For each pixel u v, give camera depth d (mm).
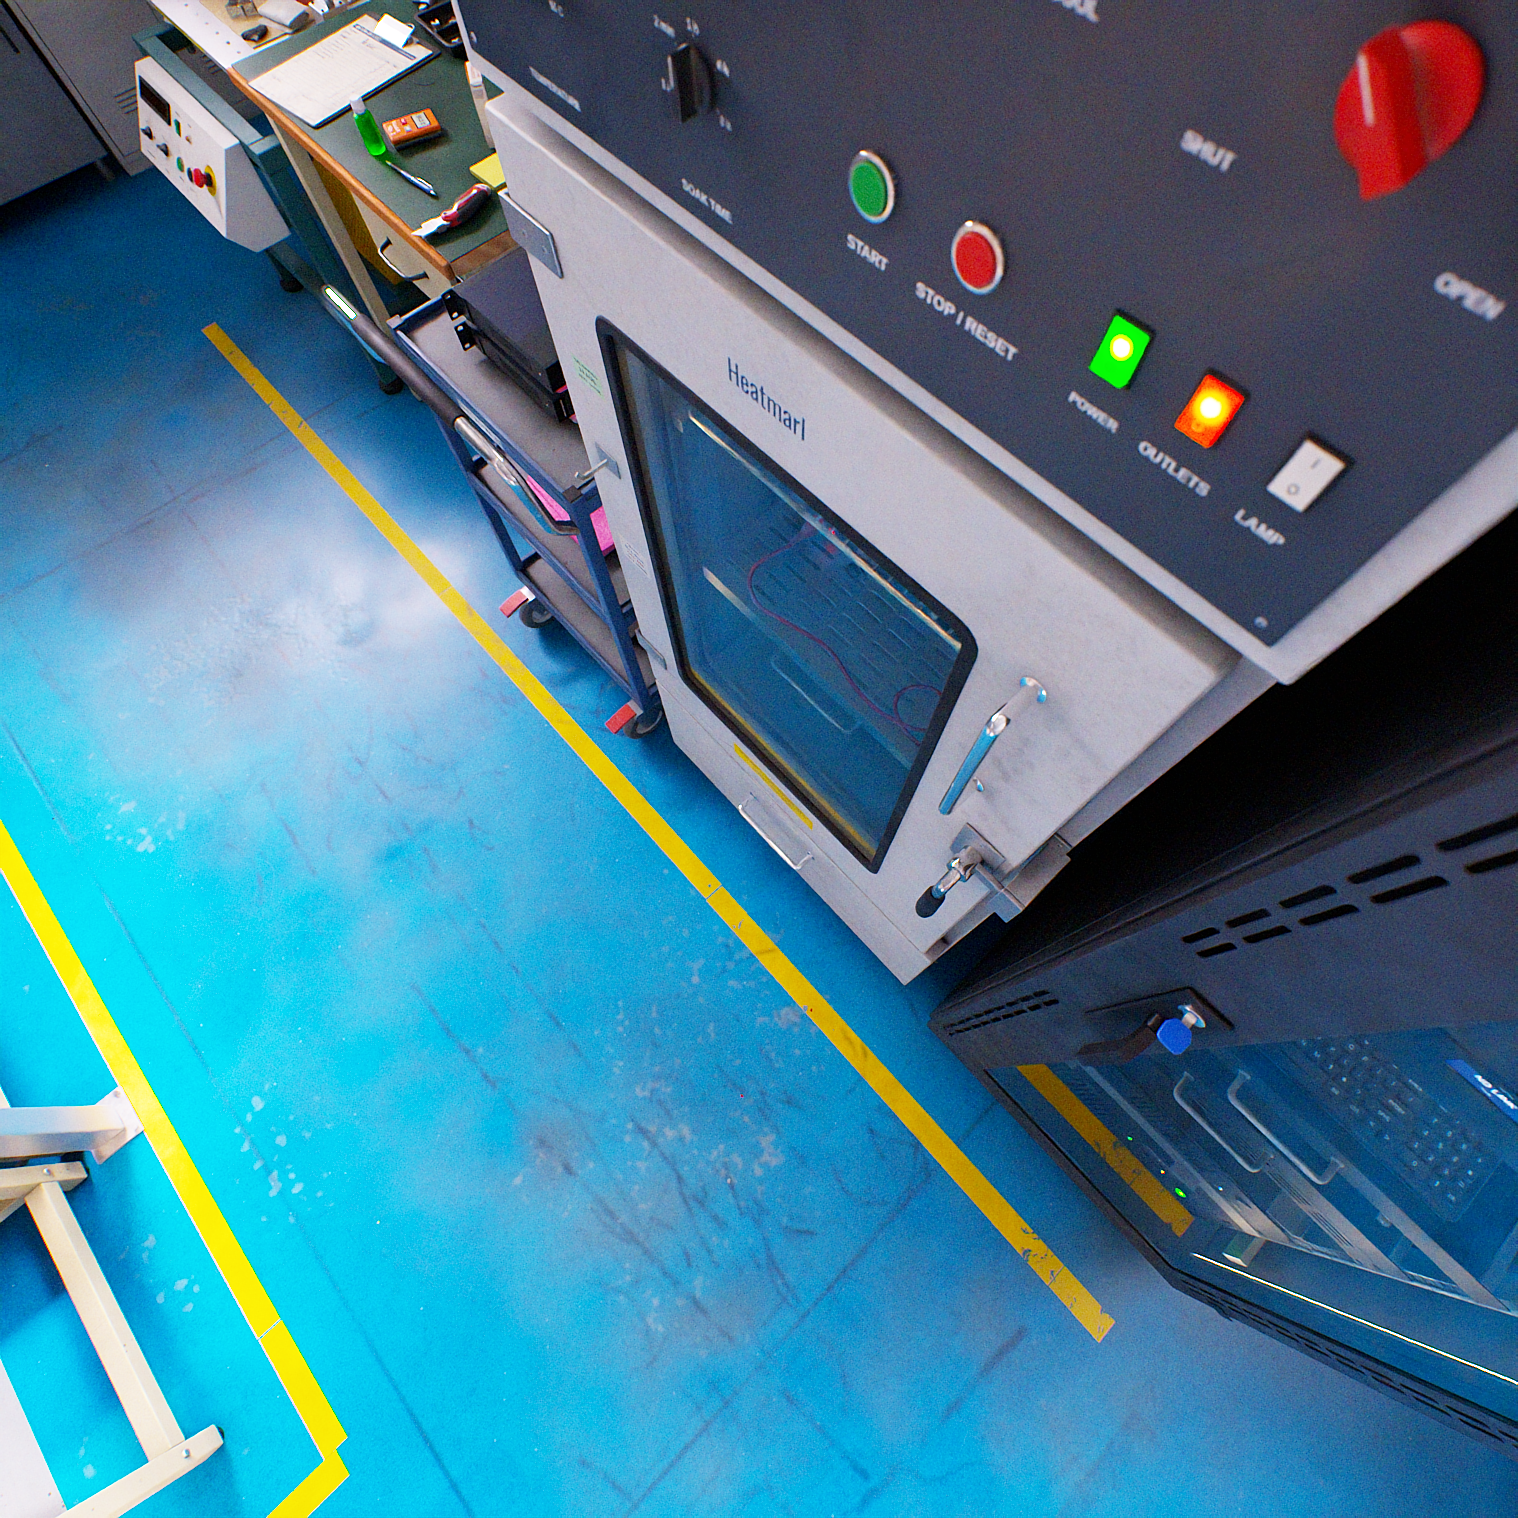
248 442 2335
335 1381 1473
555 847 1856
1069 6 284
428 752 1951
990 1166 1593
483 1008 1721
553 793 1907
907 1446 1426
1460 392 269
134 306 2557
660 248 581
